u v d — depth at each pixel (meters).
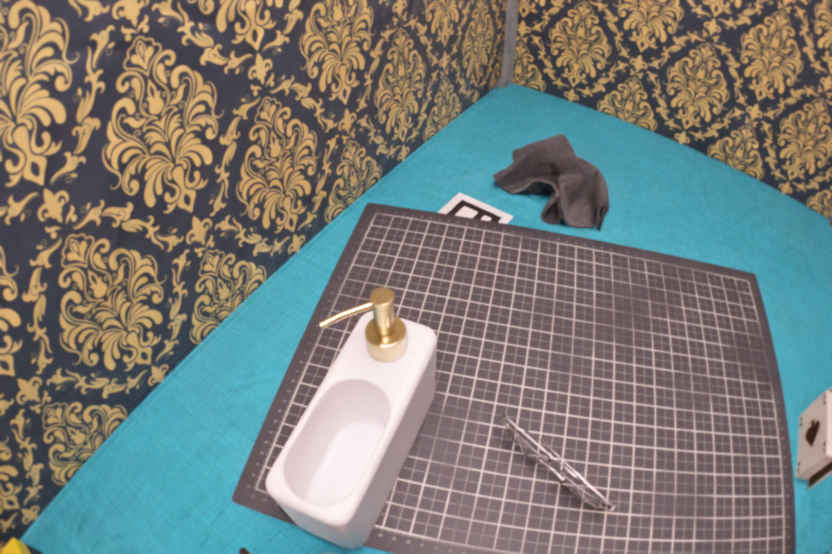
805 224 0.689
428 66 0.719
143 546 0.365
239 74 0.428
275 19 0.431
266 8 0.414
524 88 0.974
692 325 0.542
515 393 0.491
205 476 0.426
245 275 0.566
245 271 0.563
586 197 0.694
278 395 0.491
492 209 0.694
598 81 0.872
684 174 0.771
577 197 0.703
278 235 0.591
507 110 0.901
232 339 0.542
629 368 0.506
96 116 0.313
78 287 0.359
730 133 0.761
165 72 0.354
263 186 0.531
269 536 0.388
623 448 0.441
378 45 0.592
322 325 0.349
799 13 0.521
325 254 0.636
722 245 0.646
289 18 0.446
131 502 0.396
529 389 0.494
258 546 0.380
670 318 0.551
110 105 0.321
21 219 0.284
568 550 0.374
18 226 0.283
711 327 0.539
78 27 0.259
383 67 0.624
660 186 0.743
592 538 0.379
